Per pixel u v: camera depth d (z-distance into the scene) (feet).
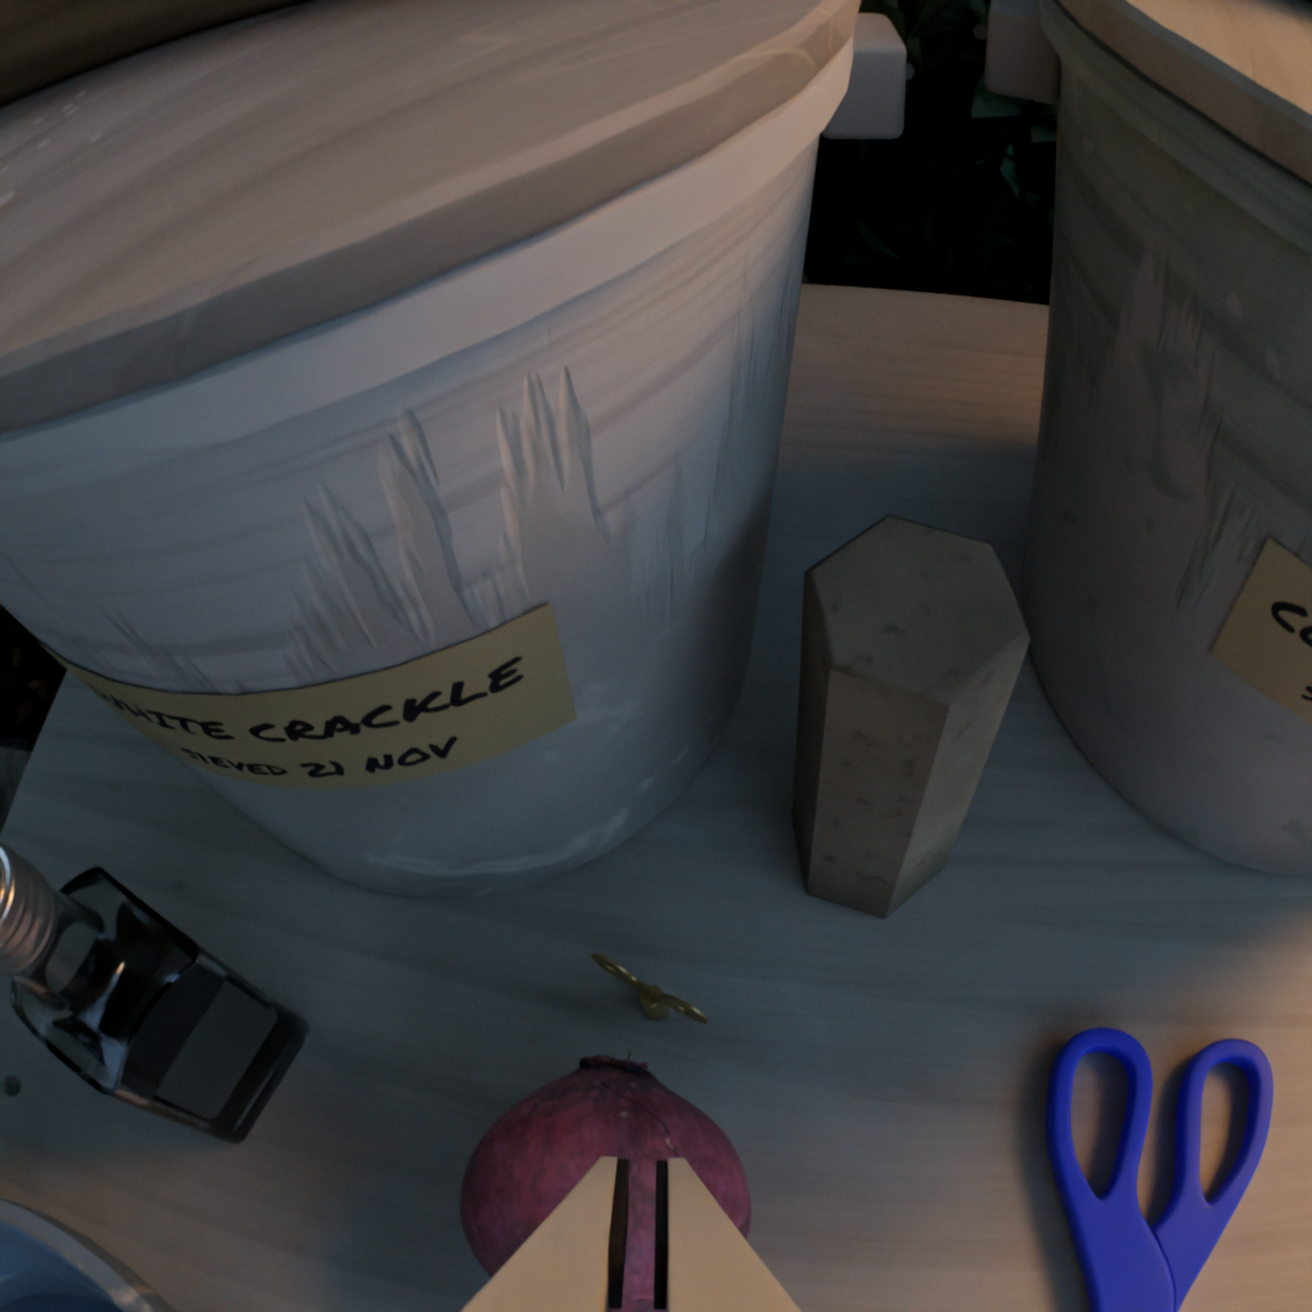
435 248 0.380
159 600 0.535
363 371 0.415
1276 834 0.903
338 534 0.518
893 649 0.690
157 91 0.504
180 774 1.186
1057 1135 0.845
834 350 1.508
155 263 0.363
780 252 0.610
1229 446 0.626
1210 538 0.701
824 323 1.547
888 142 2.106
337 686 0.640
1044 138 1.836
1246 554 0.673
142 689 0.649
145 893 1.097
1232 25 0.465
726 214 0.513
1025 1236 0.820
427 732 0.719
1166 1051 0.902
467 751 0.764
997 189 2.019
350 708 0.667
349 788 0.787
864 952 1.003
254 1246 0.863
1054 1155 0.838
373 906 1.073
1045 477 0.989
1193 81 0.449
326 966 1.037
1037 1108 0.891
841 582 0.725
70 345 0.347
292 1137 0.931
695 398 0.611
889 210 2.814
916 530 0.746
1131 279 0.645
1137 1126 0.835
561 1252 0.415
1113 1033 0.895
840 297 1.584
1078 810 1.064
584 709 0.799
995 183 2.016
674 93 0.399
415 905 1.071
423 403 0.468
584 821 0.980
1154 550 0.781
